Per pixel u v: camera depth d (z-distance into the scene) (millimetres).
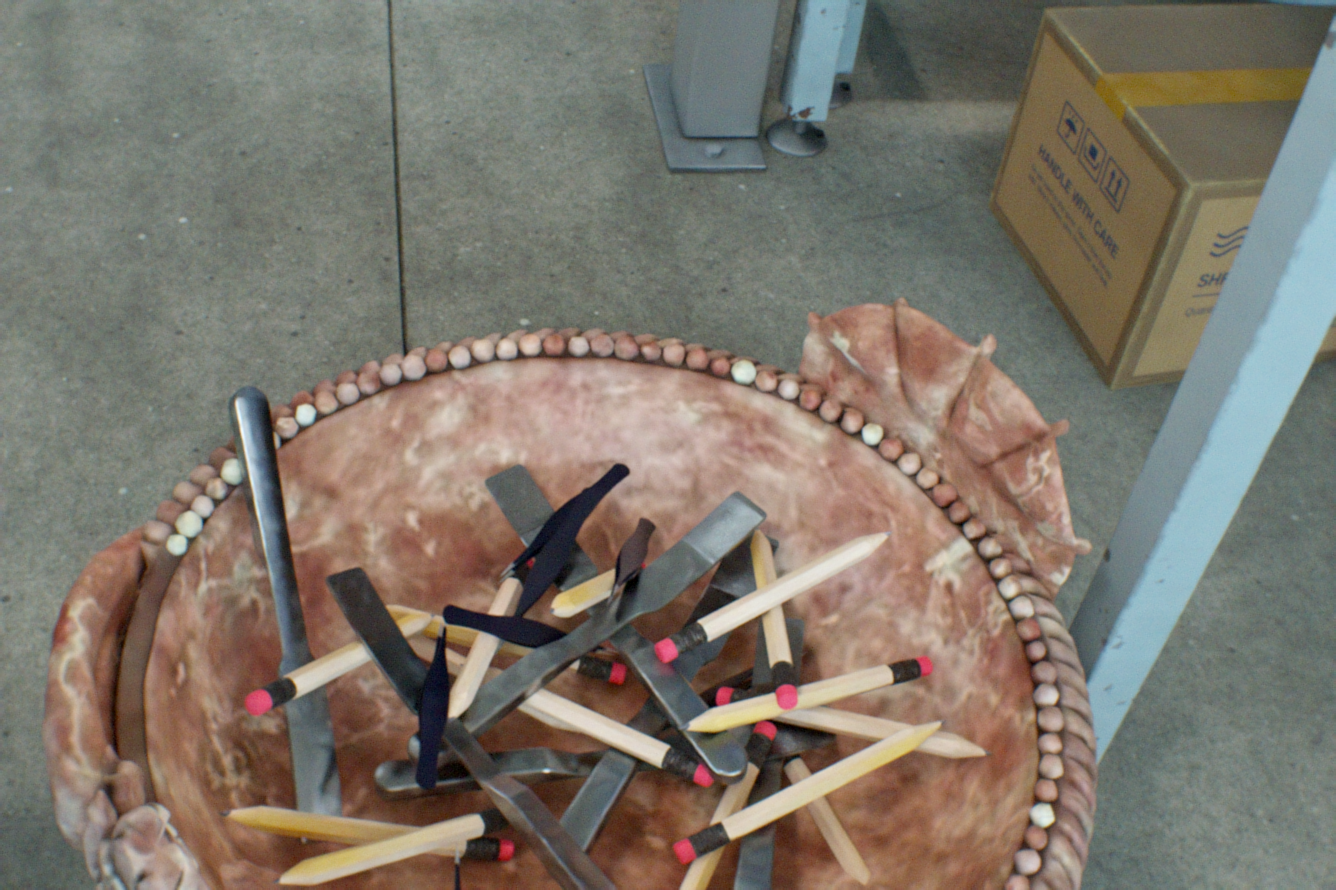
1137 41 1316
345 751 818
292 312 1289
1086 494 1229
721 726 783
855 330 873
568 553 873
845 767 773
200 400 1207
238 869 717
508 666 879
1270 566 1193
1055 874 701
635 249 1389
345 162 1440
